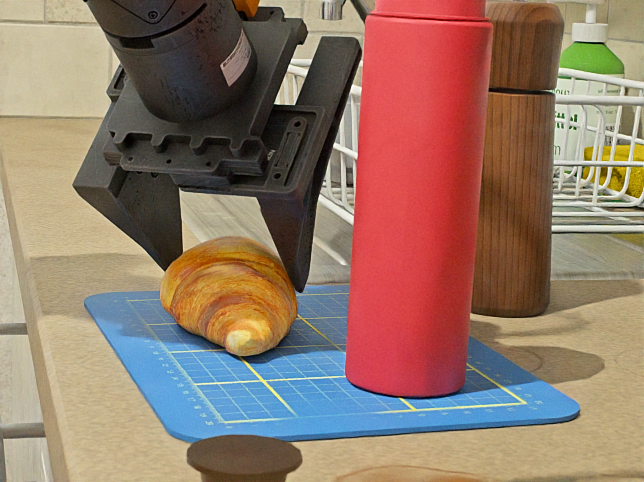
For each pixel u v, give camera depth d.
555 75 0.716
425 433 0.534
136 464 0.486
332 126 0.650
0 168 1.330
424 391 0.567
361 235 0.567
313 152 0.610
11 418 1.616
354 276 0.575
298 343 0.645
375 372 0.568
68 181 1.114
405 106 0.545
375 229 0.560
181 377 0.582
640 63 1.301
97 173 0.645
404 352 0.563
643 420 0.563
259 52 0.628
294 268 0.649
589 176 1.087
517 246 0.718
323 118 0.617
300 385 0.579
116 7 0.558
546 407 0.565
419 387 0.566
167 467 0.484
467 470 0.495
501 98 0.709
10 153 1.262
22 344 1.313
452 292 0.563
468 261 0.568
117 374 0.592
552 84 0.715
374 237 0.561
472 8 0.546
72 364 0.604
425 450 0.514
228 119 0.608
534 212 0.719
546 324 0.716
